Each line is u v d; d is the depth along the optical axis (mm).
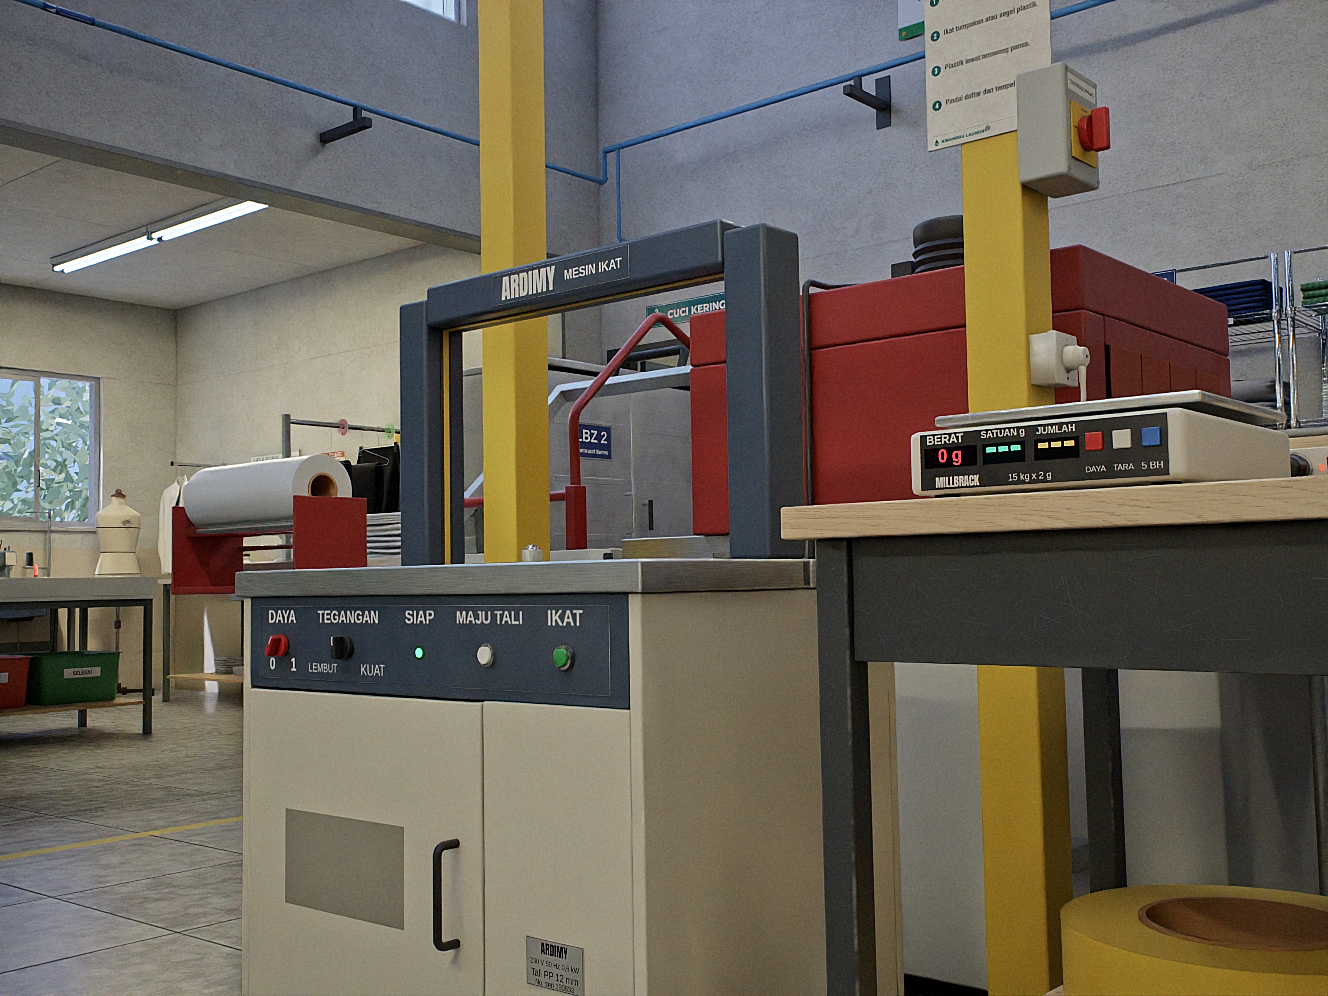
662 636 1645
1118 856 1923
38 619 9902
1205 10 5649
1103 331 2300
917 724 2450
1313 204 5350
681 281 2026
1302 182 5379
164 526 10091
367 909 1928
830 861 1432
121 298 10400
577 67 7789
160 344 10738
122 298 10401
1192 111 5667
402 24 6824
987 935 2069
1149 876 2172
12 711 6880
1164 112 5742
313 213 6552
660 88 7587
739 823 1741
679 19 7513
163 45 5525
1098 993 1410
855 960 1409
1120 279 2368
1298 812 2377
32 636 9863
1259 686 2257
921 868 2436
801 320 2609
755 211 7125
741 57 7221
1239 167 5536
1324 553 1139
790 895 1816
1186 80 5688
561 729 1695
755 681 1782
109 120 5618
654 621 1635
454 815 1816
